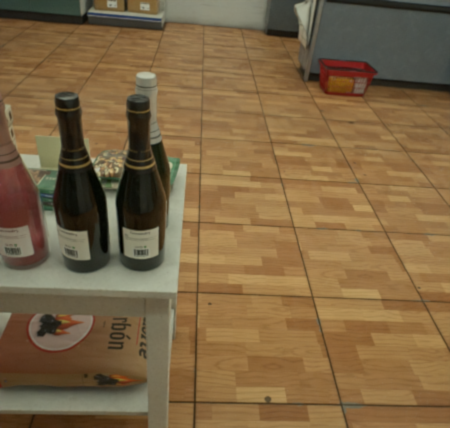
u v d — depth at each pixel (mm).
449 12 3531
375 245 1999
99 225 728
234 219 2062
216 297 1643
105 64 3729
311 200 2261
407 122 3281
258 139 2799
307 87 3727
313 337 1531
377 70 3816
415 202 2342
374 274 1834
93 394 1114
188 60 4041
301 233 2021
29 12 4652
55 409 1073
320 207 2215
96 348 1089
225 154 2589
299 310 1629
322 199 2279
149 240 747
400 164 2696
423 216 2236
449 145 3004
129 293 752
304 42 3793
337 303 1676
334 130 3030
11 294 765
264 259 1847
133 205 702
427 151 2889
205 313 1575
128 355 1093
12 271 760
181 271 1740
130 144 667
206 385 1341
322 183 2415
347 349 1502
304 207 2202
